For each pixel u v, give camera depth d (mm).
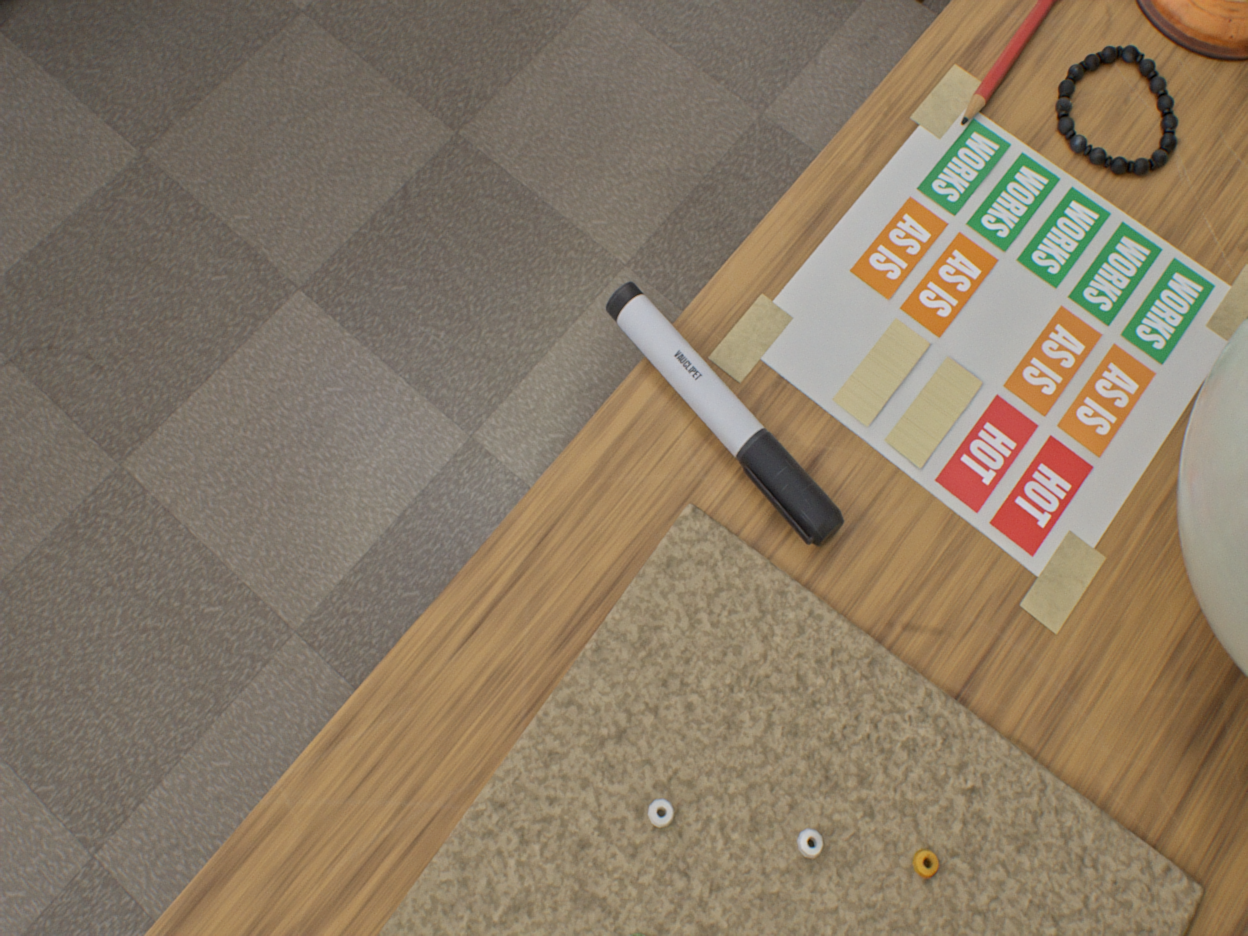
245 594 1411
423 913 434
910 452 514
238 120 1655
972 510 506
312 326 1543
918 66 591
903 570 496
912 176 567
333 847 449
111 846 1304
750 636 475
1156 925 441
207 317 1542
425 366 1527
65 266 1563
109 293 1550
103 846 1304
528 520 499
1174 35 600
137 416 1489
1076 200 564
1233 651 430
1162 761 471
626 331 522
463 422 1501
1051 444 518
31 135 1634
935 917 439
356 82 1685
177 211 1598
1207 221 564
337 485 1465
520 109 1677
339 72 1690
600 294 1574
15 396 1493
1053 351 535
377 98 1676
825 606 481
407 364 1528
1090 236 557
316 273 1571
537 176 1638
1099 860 449
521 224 1609
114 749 1342
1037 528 504
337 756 461
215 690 1369
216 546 1432
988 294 545
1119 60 597
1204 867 457
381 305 1557
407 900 436
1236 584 403
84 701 1360
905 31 1750
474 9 1739
